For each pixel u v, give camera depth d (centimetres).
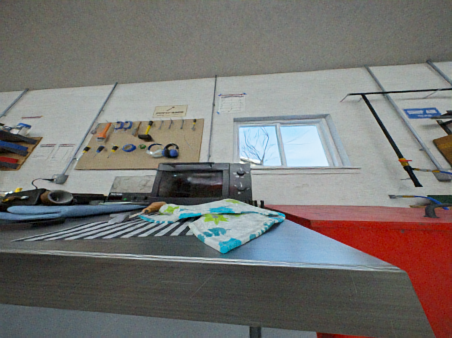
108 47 108.3
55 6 85.1
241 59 116.8
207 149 98.1
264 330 9.1
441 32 96.7
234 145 104.6
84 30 97.3
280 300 5.9
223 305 6.0
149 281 6.6
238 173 39.0
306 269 6.3
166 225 14.5
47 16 89.9
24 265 7.4
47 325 10.2
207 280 6.4
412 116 95.5
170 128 106.8
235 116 109.7
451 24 92.2
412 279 17.7
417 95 103.6
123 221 16.3
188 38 101.7
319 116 106.6
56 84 144.6
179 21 91.9
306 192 79.3
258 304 5.9
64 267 7.2
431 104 98.9
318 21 91.3
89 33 99.1
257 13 87.6
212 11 86.8
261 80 126.6
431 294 17.0
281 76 126.7
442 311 16.3
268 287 6.2
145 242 9.4
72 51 111.5
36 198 26.5
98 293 6.6
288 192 80.1
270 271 6.4
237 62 119.4
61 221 15.7
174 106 120.6
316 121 110.0
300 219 25.2
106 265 7.1
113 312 6.2
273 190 81.3
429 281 17.5
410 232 19.9
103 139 107.6
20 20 92.1
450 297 16.7
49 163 104.5
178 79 137.2
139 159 96.4
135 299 6.4
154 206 25.7
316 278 6.1
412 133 88.3
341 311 5.6
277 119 111.2
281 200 78.5
